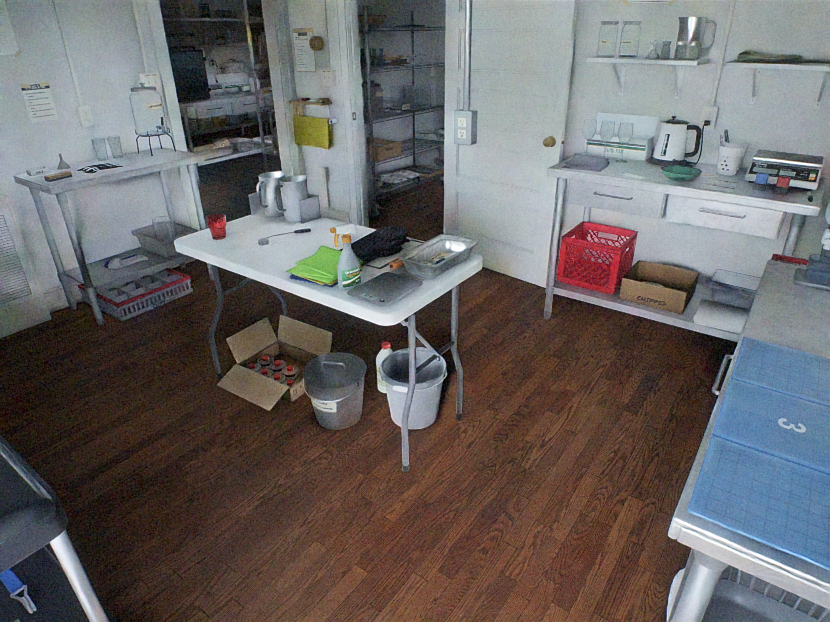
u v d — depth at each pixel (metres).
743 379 1.045
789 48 2.456
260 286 3.633
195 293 3.549
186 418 2.390
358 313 1.737
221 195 5.709
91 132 3.255
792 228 2.249
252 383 2.509
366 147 4.584
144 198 3.639
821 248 2.684
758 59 2.381
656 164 2.789
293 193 2.421
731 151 2.527
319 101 4.184
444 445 2.217
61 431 2.314
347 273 1.802
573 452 2.168
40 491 0.881
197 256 2.209
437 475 2.067
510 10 3.034
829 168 2.540
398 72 5.393
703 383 2.573
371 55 4.791
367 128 5.247
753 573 0.718
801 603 1.358
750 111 2.646
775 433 0.902
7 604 1.057
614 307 2.874
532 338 2.975
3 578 1.109
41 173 2.964
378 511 1.914
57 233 3.251
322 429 2.316
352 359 2.352
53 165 3.133
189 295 3.523
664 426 2.299
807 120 2.520
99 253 3.491
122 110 3.368
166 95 3.552
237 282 3.697
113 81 3.277
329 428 2.313
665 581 1.645
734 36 2.566
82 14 3.038
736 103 2.668
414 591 1.634
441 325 3.120
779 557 0.697
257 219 2.540
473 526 1.850
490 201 3.621
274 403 2.396
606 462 2.113
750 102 2.628
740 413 0.952
